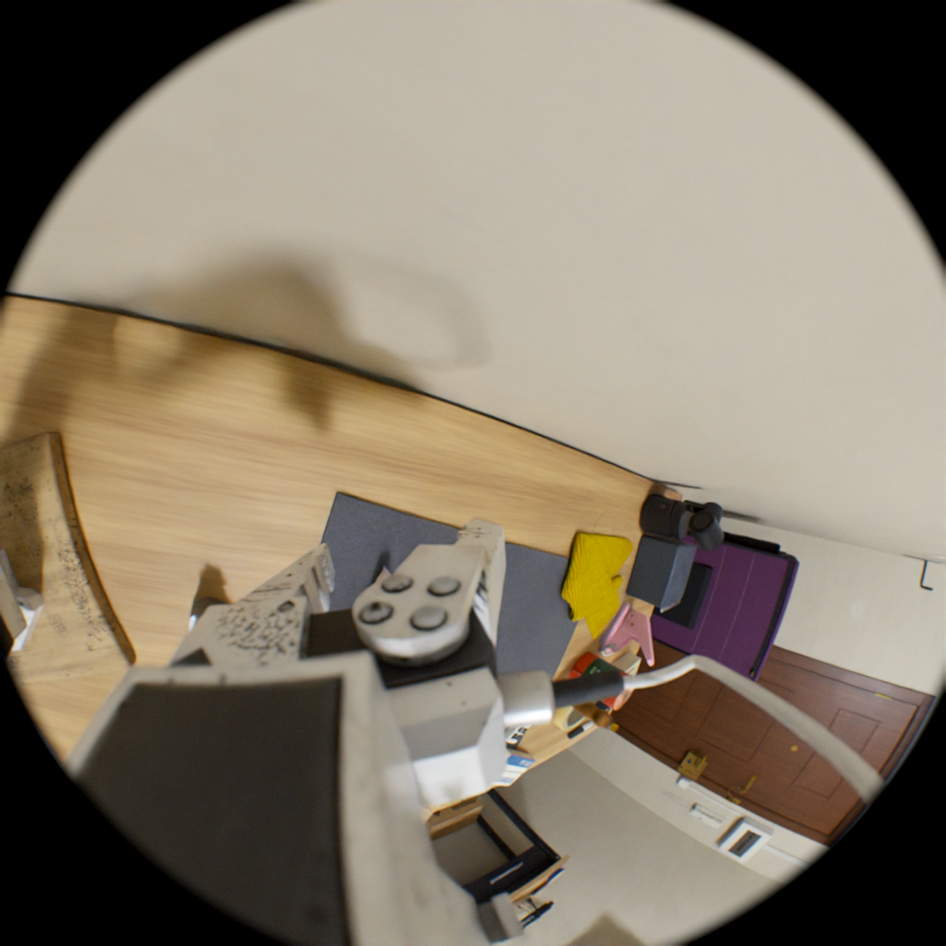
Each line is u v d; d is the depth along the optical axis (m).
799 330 0.053
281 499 0.192
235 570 0.175
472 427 0.274
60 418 0.088
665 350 0.094
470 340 0.131
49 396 0.080
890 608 0.596
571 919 0.506
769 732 0.884
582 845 0.968
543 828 1.104
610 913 0.506
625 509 0.450
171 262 0.071
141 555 0.133
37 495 0.073
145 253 0.061
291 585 0.079
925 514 0.111
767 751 0.846
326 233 0.066
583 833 1.055
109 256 0.054
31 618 0.058
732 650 0.640
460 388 0.221
